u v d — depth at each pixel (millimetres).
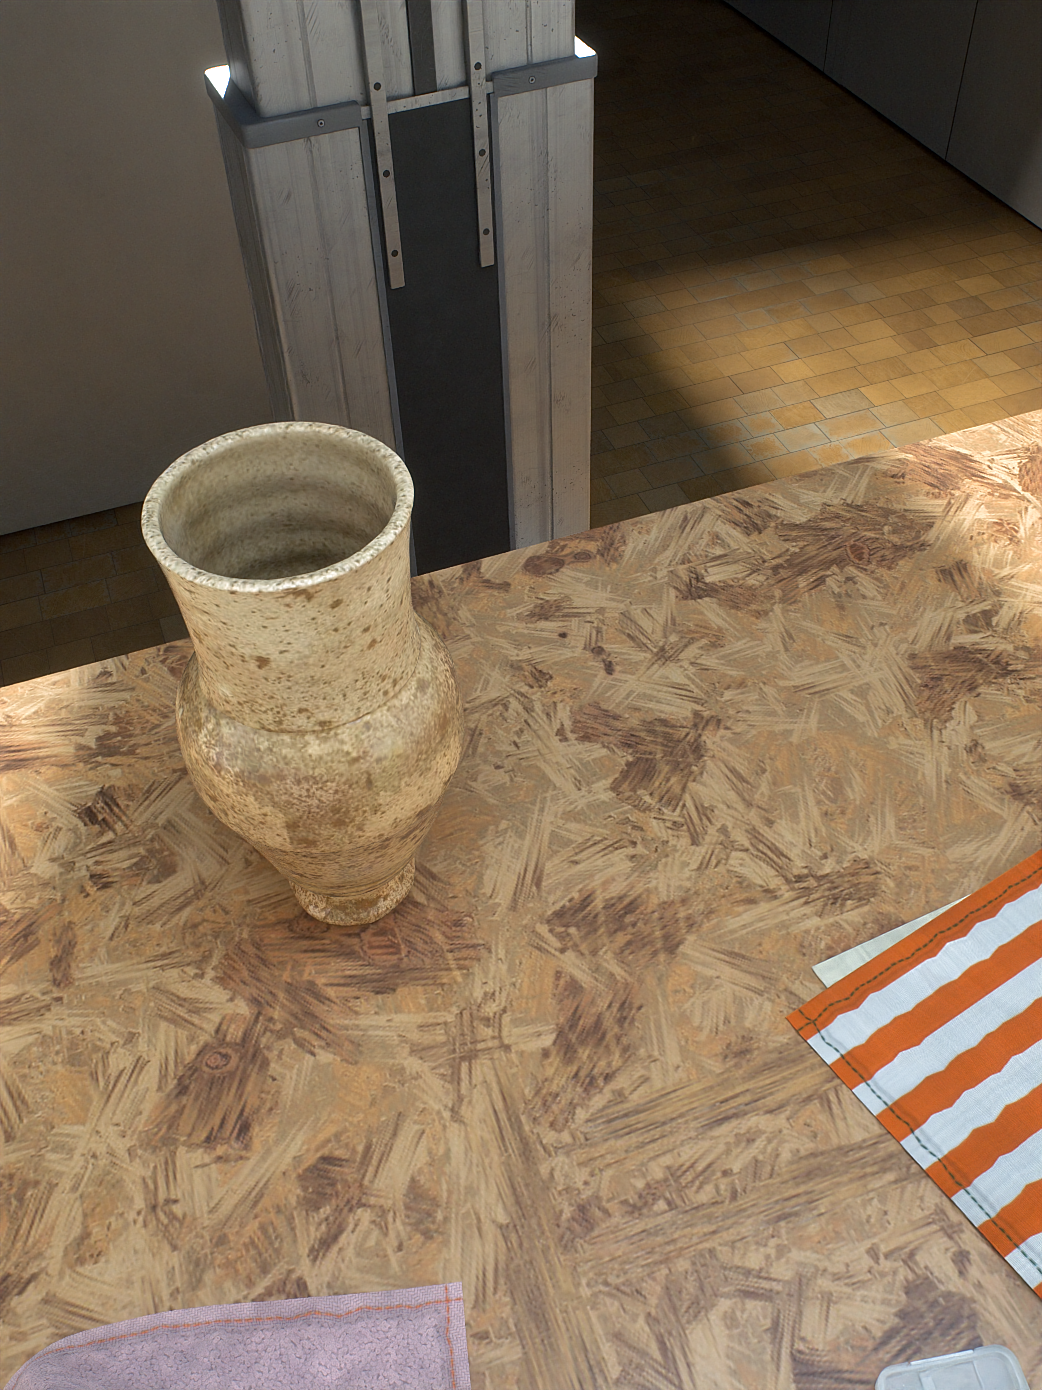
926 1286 381
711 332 2232
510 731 534
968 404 2067
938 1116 414
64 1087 432
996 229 2448
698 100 2878
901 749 521
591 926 469
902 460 650
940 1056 428
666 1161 409
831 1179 403
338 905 465
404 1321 376
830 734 528
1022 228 2447
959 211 2499
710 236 2460
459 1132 417
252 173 907
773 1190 402
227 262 1728
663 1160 409
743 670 554
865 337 2208
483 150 955
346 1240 395
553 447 1171
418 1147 414
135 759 529
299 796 385
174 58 1541
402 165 943
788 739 527
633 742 528
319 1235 396
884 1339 371
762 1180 404
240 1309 379
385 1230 396
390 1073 432
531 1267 388
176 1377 365
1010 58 2352
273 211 927
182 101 1576
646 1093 424
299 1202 403
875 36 2700
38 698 554
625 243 2450
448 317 1040
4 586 1833
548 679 553
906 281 2328
